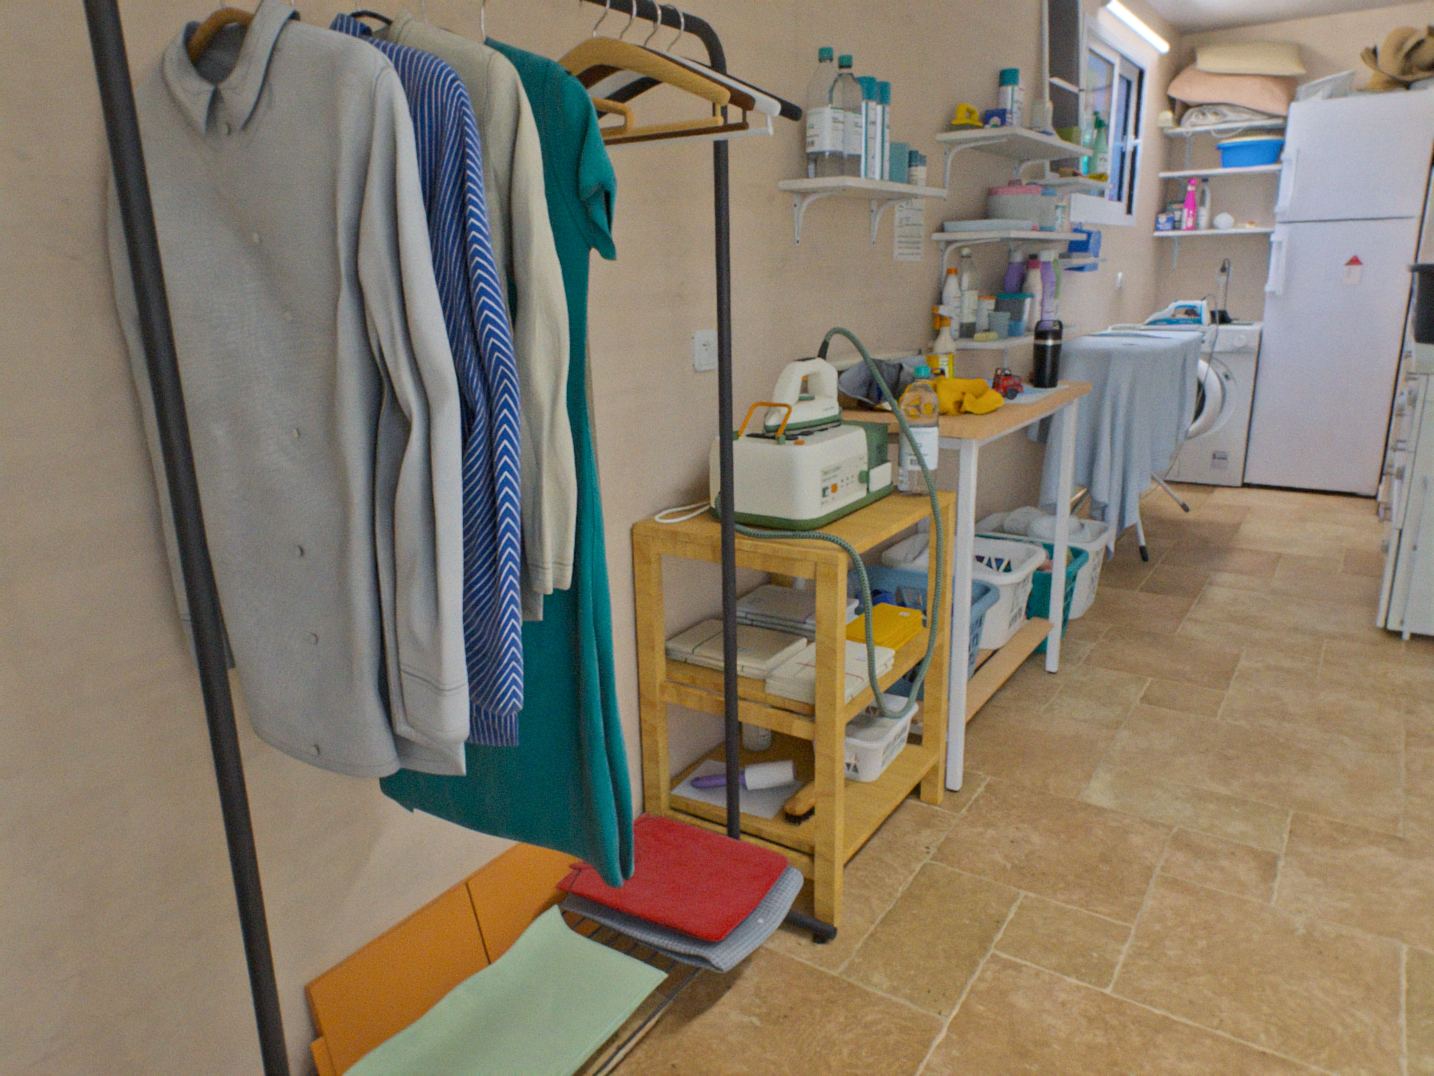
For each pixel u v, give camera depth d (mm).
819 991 1736
